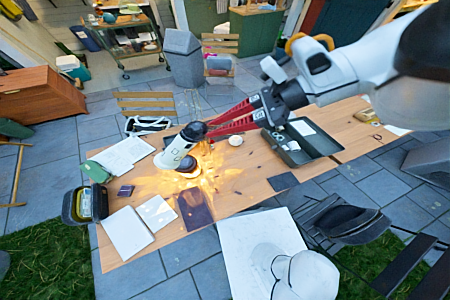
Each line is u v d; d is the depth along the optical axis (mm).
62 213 556
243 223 752
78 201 597
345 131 977
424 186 1475
